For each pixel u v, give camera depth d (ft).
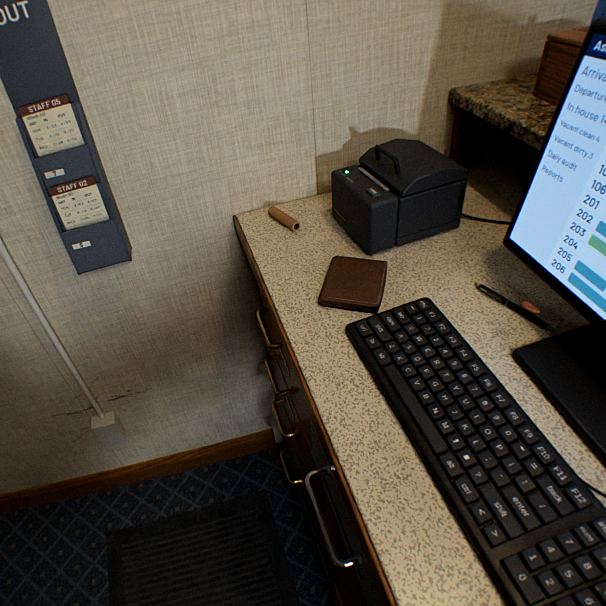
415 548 1.346
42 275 3.003
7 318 3.163
